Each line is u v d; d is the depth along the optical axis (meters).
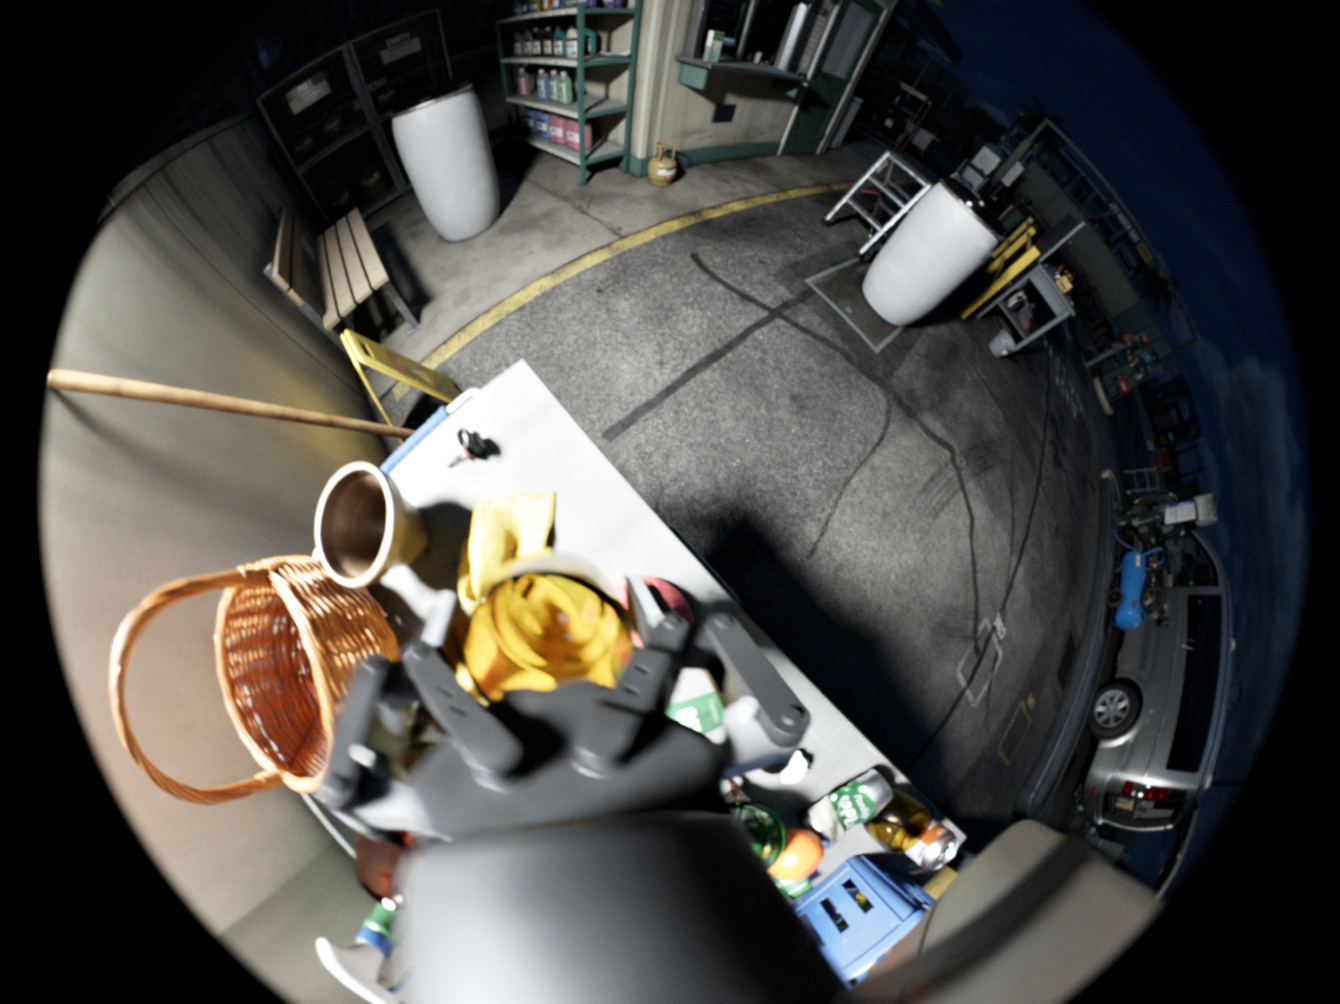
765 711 0.079
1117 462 2.543
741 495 1.303
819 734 0.317
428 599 0.294
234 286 0.294
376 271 0.848
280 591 0.147
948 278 1.186
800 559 1.280
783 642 1.197
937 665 1.258
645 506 0.351
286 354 0.563
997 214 4.212
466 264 1.396
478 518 0.300
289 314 0.624
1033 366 2.152
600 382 1.329
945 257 1.089
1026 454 1.743
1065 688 1.370
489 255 1.426
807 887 0.230
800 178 2.097
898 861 0.267
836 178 2.259
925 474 1.480
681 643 0.110
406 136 0.660
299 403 0.580
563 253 1.478
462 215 1.254
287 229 0.525
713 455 1.324
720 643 0.108
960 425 1.626
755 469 1.336
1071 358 2.736
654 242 1.575
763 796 0.290
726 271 1.584
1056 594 1.528
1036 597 1.474
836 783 0.302
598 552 0.334
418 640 0.097
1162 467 4.676
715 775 0.062
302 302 0.603
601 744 0.061
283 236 0.488
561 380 1.309
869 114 3.340
